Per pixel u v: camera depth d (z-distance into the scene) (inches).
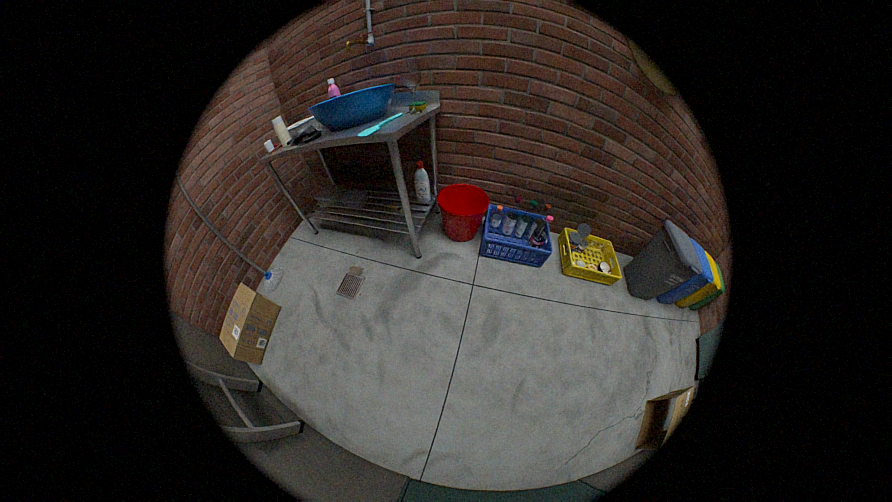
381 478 12.73
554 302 33.80
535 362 27.26
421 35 14.44
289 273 37.80
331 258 40.56
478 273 38.16
